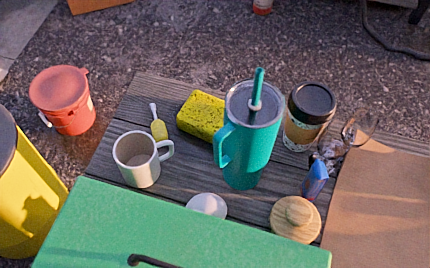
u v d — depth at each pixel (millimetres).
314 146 833
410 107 1895
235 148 632
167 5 2286
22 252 1466
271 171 804
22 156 1192
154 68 2039
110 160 821
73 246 559
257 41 2131
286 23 2200
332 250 713
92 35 2167
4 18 2244
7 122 1171
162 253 553
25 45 2136
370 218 746
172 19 2225
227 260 547
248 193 779
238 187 767
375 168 798
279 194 778
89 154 1776
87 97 1723
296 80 1988
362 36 2142
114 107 1913
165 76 2011
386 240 722
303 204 688
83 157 1768
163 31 2177
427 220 740
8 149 1123
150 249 556
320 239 730
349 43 2116
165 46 2118
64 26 2205
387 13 2233
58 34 2173
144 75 939
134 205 590
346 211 753
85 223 577
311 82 729
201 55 2082
